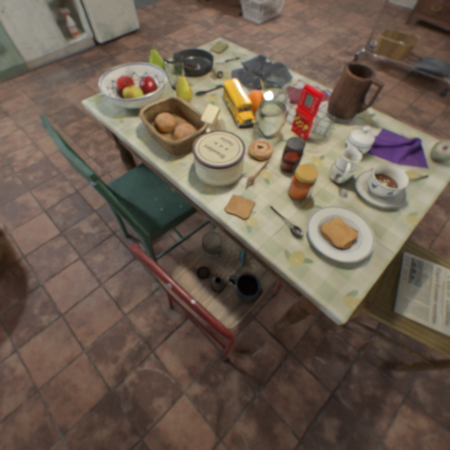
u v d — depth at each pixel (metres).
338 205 0.785
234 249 1.057
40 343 1.289
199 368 1.230
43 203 1.746
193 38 2.989
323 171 0.859
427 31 3.065
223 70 1.190
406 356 1.255
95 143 2.057
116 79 1.065
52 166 1.926
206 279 0.990
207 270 1.002
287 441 1.087
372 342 1.152
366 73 0.890
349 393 1.176
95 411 1.143
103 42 2.943
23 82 2.517
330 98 0.950
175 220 1.141
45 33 2.490
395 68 2.635
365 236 0.709
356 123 0.988
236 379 1.206
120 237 1.607
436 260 1.041
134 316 1.357
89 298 1.407
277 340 1.297
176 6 3.471
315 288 0.650
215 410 1.144
